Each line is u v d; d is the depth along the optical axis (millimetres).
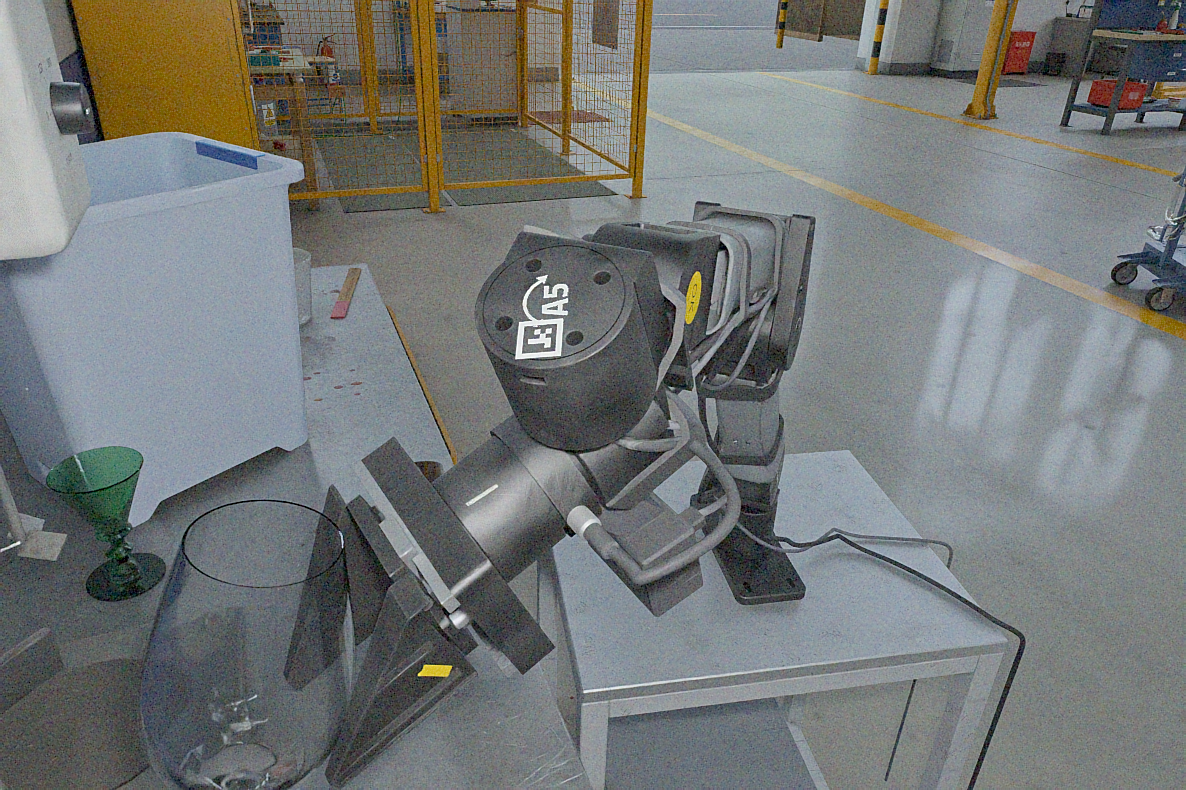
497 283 313
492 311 306
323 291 1477
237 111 2707
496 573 314
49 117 436
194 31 2566
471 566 311
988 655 823
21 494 913
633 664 775
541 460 347
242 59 2648
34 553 549
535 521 347
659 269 384
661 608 419
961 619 843
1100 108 7607
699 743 1175
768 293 545
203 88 2643
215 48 2606
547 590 1118
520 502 345
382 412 1100
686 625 823
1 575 797
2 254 430
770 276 567
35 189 422
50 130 434
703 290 425
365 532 335
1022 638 834
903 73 11231
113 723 639
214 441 914
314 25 8390
